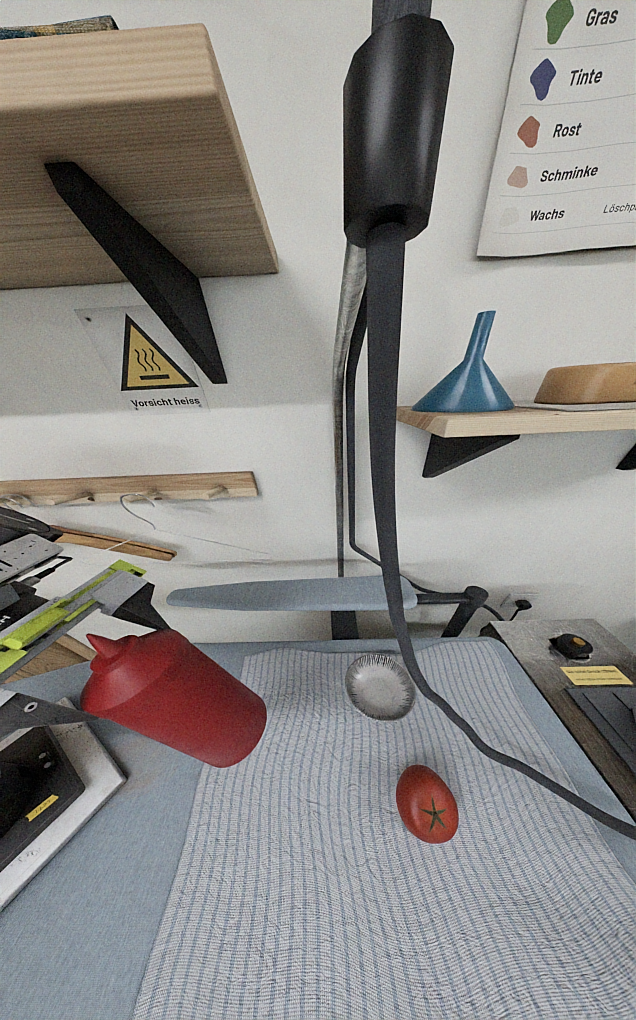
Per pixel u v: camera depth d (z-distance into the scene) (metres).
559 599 0.735
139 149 0.134
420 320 0.308
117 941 0.228
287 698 0.403
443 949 0.218
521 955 0.215
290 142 0.225
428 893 0.243
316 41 0.195
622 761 0.352
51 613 0.194
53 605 0.199
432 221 0.256
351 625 0.586
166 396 0.363
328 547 0.582
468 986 0.204
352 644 0.485
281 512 0.511
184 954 0.221
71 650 0.953
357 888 0.247
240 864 0.262
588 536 0.561
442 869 0.254
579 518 0.525
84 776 0.322
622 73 0.201
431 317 0.306
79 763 0.334
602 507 0.505
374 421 0.110
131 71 0.108
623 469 0.432
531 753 0.331
